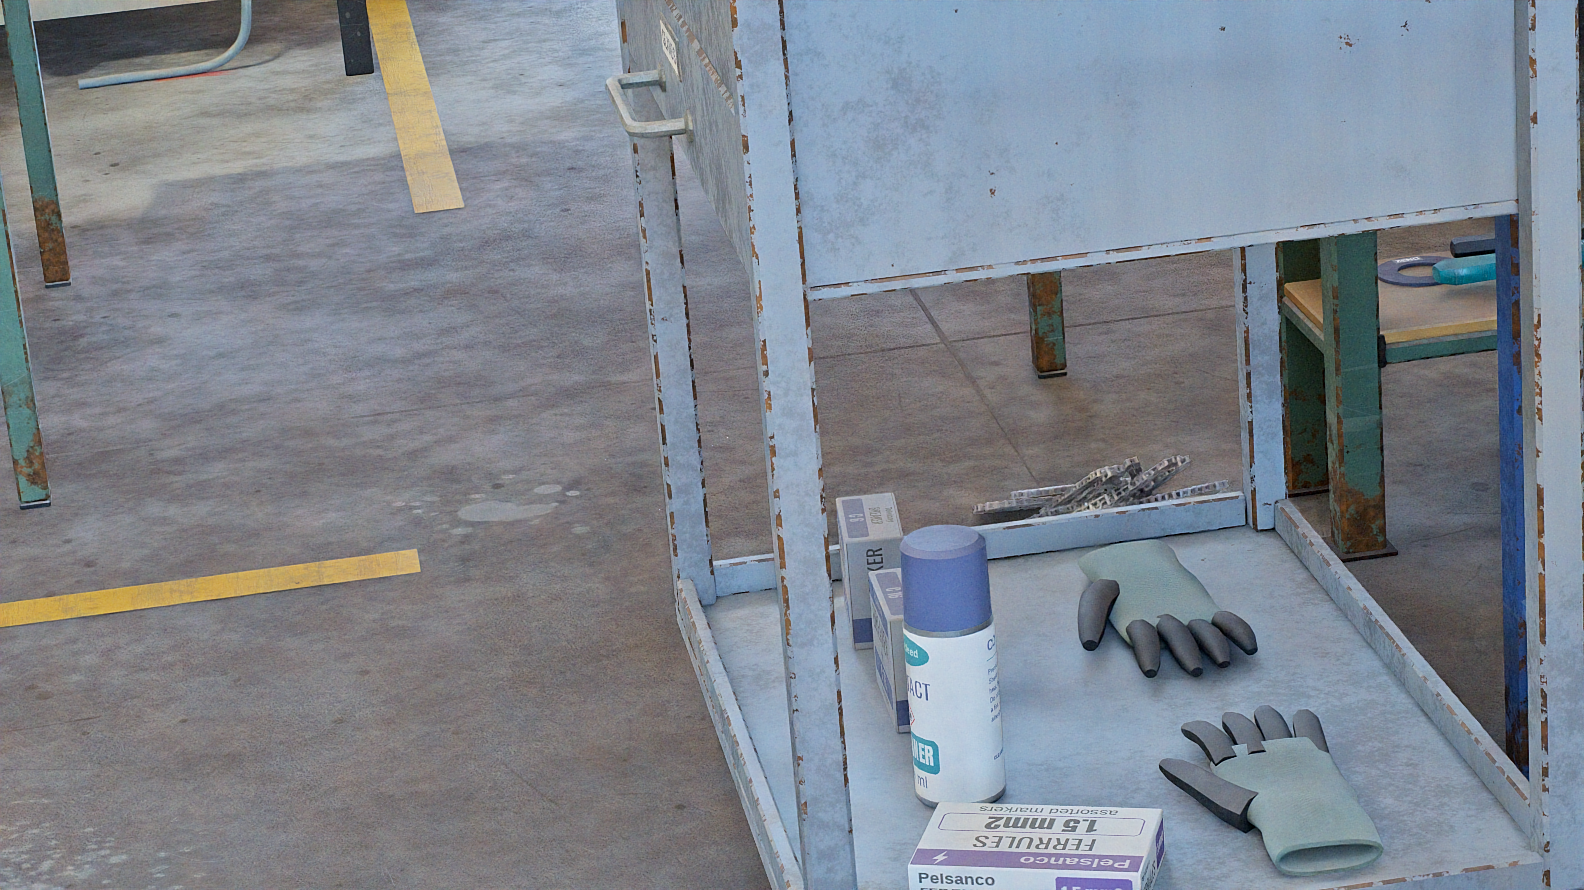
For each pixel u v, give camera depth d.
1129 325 3.899
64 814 2.944
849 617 2.639
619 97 2.304
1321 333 3.222
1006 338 3.892
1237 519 2.800
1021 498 3.439
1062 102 2.027
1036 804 2.373
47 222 4.342
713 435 3.677
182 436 3.810
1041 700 2.528
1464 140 2.069
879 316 4.000
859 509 2.670
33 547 3.533
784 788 2.428
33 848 2.888
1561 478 2.112
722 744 2.533
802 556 2.056
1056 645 2.616
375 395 3.885
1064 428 3.611
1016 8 2.006
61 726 3.114
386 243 4.431
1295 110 2.049
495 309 4.140
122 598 3.382
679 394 2.684
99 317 4.238
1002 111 2.023
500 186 4.634
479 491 3.578
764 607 2.729
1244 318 2.735
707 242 4.323
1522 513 2.604
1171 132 2.042
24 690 3.196
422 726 3.051
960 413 3.678
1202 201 2.057
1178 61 2.030
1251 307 2.731
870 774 2.437
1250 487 2.780
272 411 3.863
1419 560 3.214
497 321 4.097
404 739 3.029
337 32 5.541
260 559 3.452
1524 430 2.124
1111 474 3.218
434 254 4.370
